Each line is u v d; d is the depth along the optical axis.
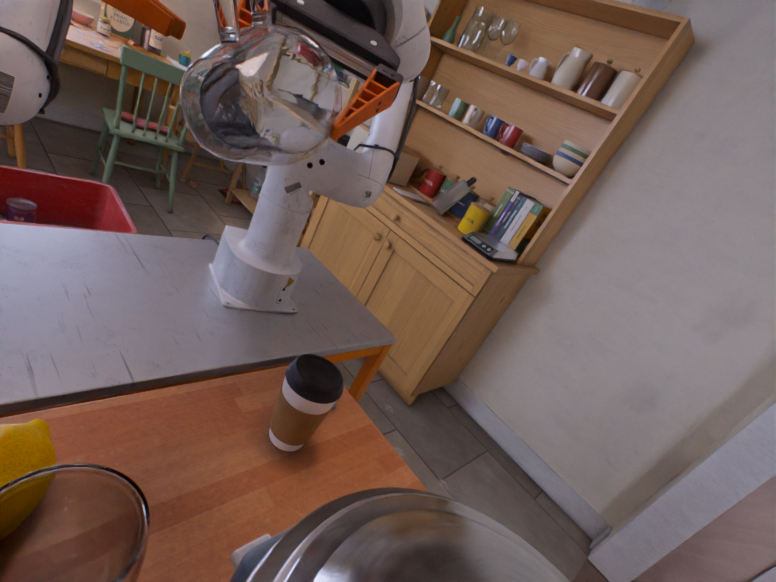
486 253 1.756
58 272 0.549
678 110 1.705
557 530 1.922
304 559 0.204
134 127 2.414
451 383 2.452
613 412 1.901
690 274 1.697
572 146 1.795
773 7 1.518
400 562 0.202
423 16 0.427
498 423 2.262
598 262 1.919
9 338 0.438
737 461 1.510
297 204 0.618
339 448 0.514
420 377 2.054
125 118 2.527
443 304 1.958
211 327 0.592
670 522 1.650
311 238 2.577
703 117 1.654
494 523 0.277
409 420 2.103
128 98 3.413
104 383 0.442
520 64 1.987
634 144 1.810
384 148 0.627
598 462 1.951
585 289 1.959
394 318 2.162
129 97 3.413
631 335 1.842
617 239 1.864
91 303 0.529
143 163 3.286
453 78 2.358
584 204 1.950
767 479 1.460
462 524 0.244
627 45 1.792
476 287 1.831
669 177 1.732
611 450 1.912
